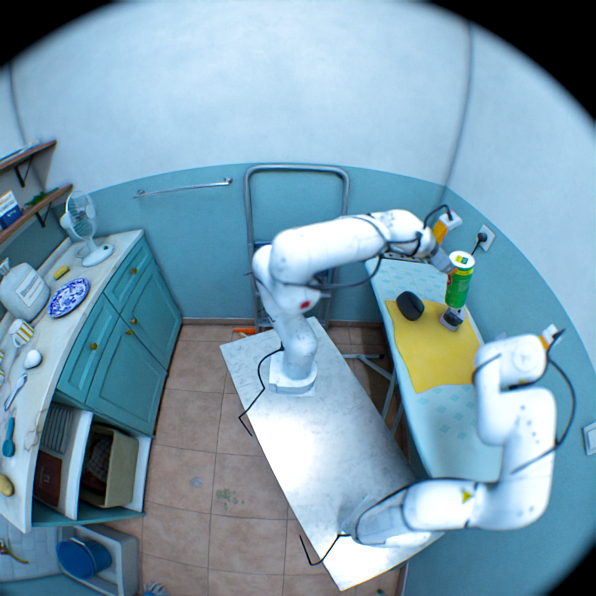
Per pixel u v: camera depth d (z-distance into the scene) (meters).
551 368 0.357
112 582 0.583
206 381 1.535
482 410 0.231
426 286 0.793
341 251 0.338
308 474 0.611
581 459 0.166
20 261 0.747
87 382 0.754
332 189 0.898
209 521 0.998
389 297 0.757
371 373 1.535
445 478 0.262
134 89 0.434
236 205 0.994
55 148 0.564
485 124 0.357
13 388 0.536
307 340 0.559
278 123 0.647
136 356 1.140
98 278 0.849
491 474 0.382
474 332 0.661
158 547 0.858
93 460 1.069
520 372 0.215
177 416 1.389
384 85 0.429
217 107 0.577
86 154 0.654
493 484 0.195
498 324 0.601
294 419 0.717
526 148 0.255
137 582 0.644
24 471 0.372
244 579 0.760
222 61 0.386
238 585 0.730
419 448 0.473
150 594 0.559
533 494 0.106
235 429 1.344
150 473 1.158
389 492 0.552
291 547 0.899
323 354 0.853
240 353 0.864
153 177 0.836
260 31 0.258
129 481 1.023
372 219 0.345
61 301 0.772
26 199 0.658
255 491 1.118
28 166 0.516
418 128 0.565
